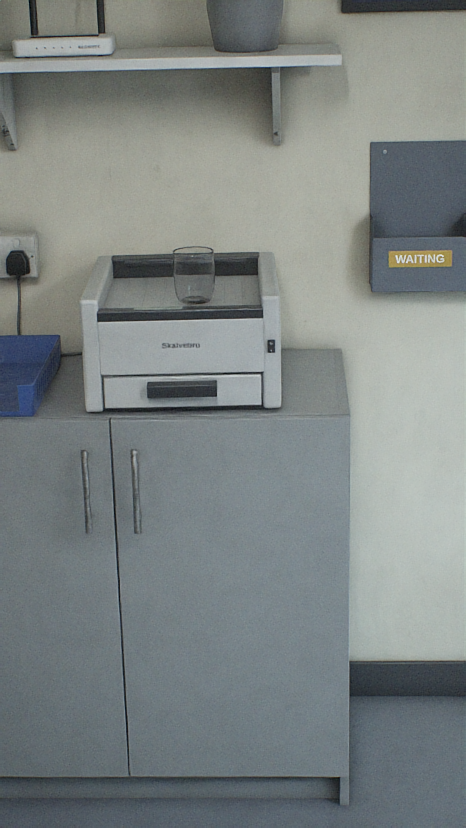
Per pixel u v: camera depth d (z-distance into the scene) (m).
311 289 2.964
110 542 2.666
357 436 3.069
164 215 2.924
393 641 3.231
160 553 2.669
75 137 2.878
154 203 2.917
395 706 3.222
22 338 2.914
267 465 2.602
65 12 2.797
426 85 2.817
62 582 2.697
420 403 3.039
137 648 2.738
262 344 2.562
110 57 2.602
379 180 2.879
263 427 2.578
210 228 2.929
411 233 2.913
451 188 2.879
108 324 2.550
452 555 3.154
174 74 2.829
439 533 3.138
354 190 2.892
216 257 2.851
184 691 2.766
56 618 2.723
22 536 2.669
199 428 2.583
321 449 2.588
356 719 3.173
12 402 2.683
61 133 2.876
